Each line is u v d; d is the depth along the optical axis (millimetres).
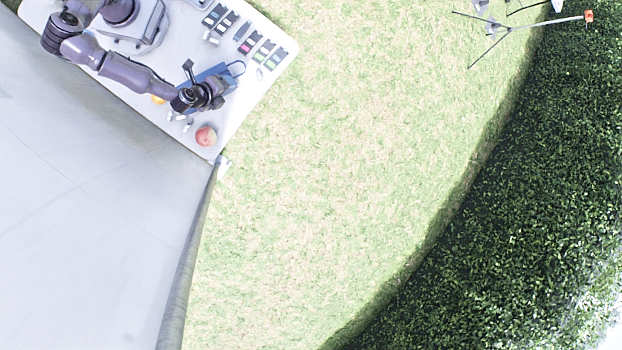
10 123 343
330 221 2006
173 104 487
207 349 1964
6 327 121
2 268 164
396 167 2085
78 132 600
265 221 1822
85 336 201
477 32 2061
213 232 1729
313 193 1899
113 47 687
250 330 2049
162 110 813
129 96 757
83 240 330
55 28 233
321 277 2125
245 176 1710
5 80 406
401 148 2056
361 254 2199
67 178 414
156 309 342
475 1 1964
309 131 1774
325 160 1865
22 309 153
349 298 2307
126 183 614
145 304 334
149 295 359
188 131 863
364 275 2283
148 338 278
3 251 180
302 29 1563
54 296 205
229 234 1771
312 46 1628
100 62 319
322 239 2025
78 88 864
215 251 1766
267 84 913
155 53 751
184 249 539
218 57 831
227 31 815
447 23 1920
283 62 910
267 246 1888
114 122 910
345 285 2240
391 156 2042
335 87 1753
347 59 1728
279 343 2200
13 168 285
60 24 238
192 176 1111
